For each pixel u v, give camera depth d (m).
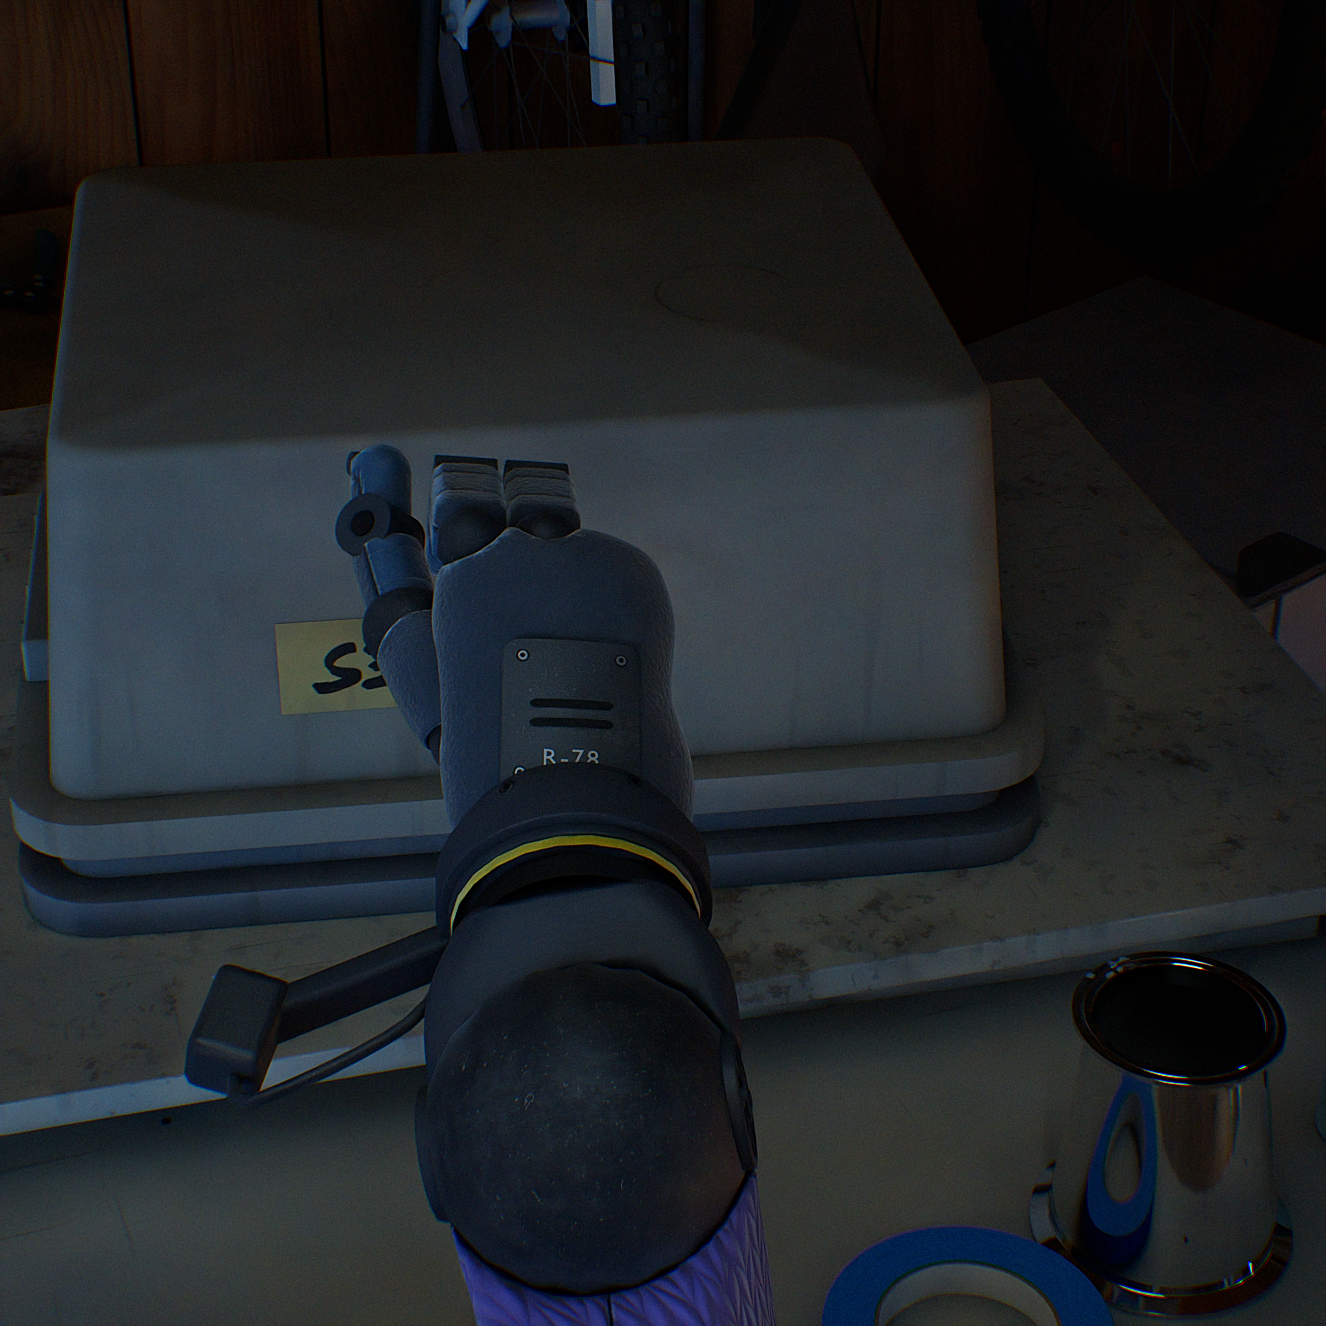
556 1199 0.563
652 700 0.673
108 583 1.271
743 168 1.554
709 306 1.388
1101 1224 1.194
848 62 1.962
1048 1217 1.240
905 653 1.347
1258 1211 1.193
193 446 1.251
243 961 1.320
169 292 1.398
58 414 1.277
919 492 1.311
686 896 0.640
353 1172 1.271
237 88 2.802
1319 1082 1.331
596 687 0.668
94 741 1.304
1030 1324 1.190
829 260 1.440
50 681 1.306
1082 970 1.406
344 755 1.326
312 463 1.260
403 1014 1.286
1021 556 1.673
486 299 1.393
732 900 1.365
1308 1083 1.331
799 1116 1.307
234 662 1.297
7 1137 1.290
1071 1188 1.206
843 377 1.316
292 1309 1.195
